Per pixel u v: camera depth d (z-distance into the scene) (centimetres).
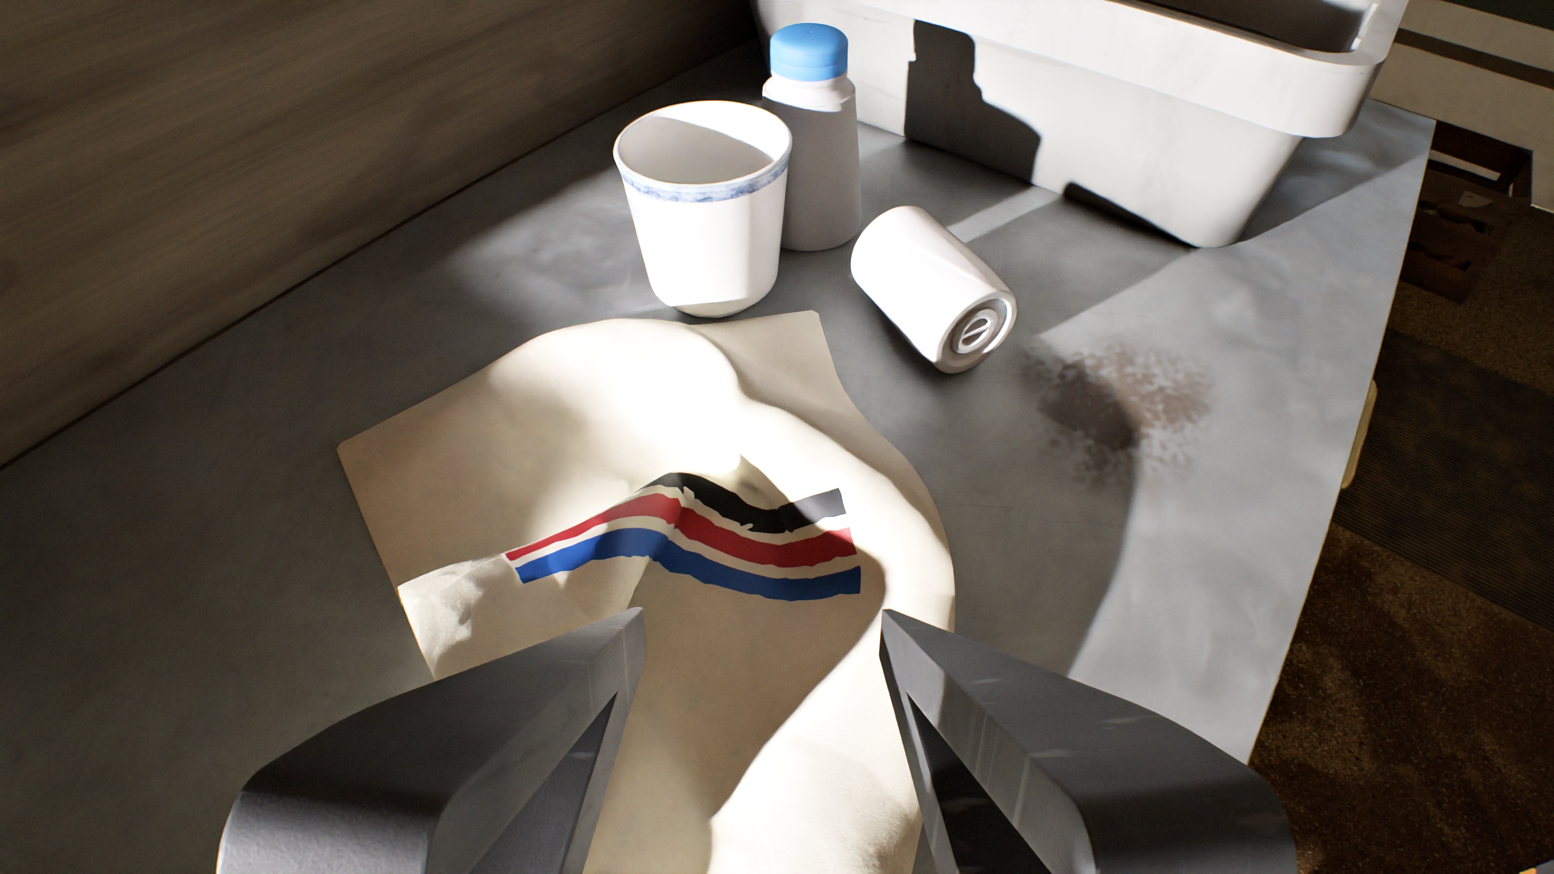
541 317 40.5
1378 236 45.4
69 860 22.5
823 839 22.0
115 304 35.4
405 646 28.1
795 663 25.7
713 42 61.6
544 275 42.9
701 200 33.3
